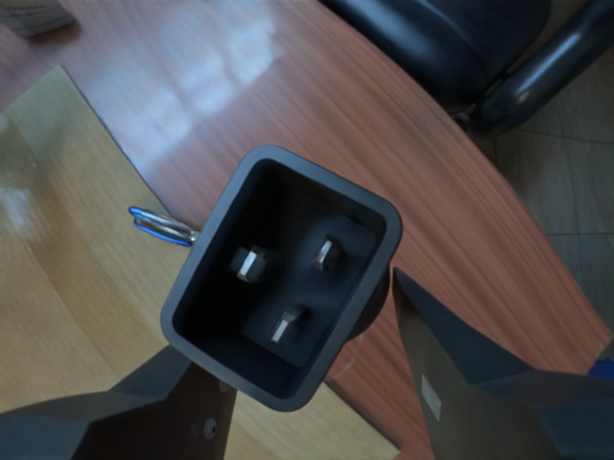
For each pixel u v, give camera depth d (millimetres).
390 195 220
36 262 197
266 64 227
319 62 229
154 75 222
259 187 53
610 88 1109
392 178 221
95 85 219
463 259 217
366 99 227
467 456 55
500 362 59
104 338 194
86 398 53
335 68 229
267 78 225
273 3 234
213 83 223
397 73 231
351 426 196
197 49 226
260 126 221
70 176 205
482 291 216
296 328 59
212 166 216
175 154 216
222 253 52
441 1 479
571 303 218
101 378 191
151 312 199
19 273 195
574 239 1012
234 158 217
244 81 224
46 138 208
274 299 60
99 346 193
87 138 209
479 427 50
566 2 1151
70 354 191
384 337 209
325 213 61
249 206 53
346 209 53
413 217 219
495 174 226
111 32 225
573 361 213
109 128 216
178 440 62
